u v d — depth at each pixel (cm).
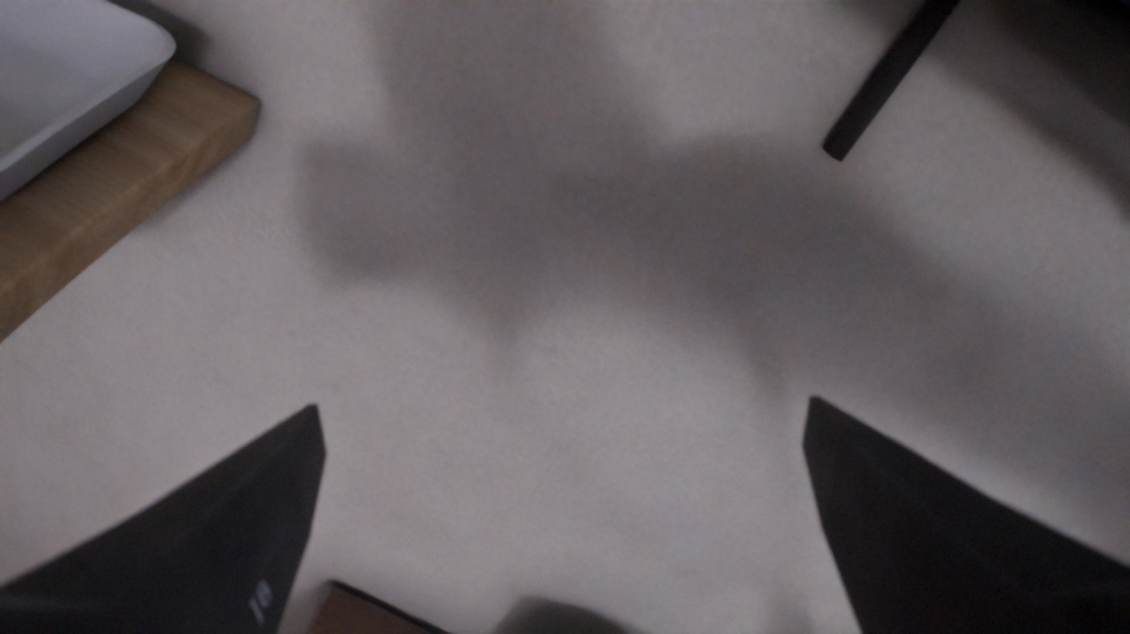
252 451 10.7
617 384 30.9
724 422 30.9
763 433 30.8
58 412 41.3
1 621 5.5
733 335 28.5
